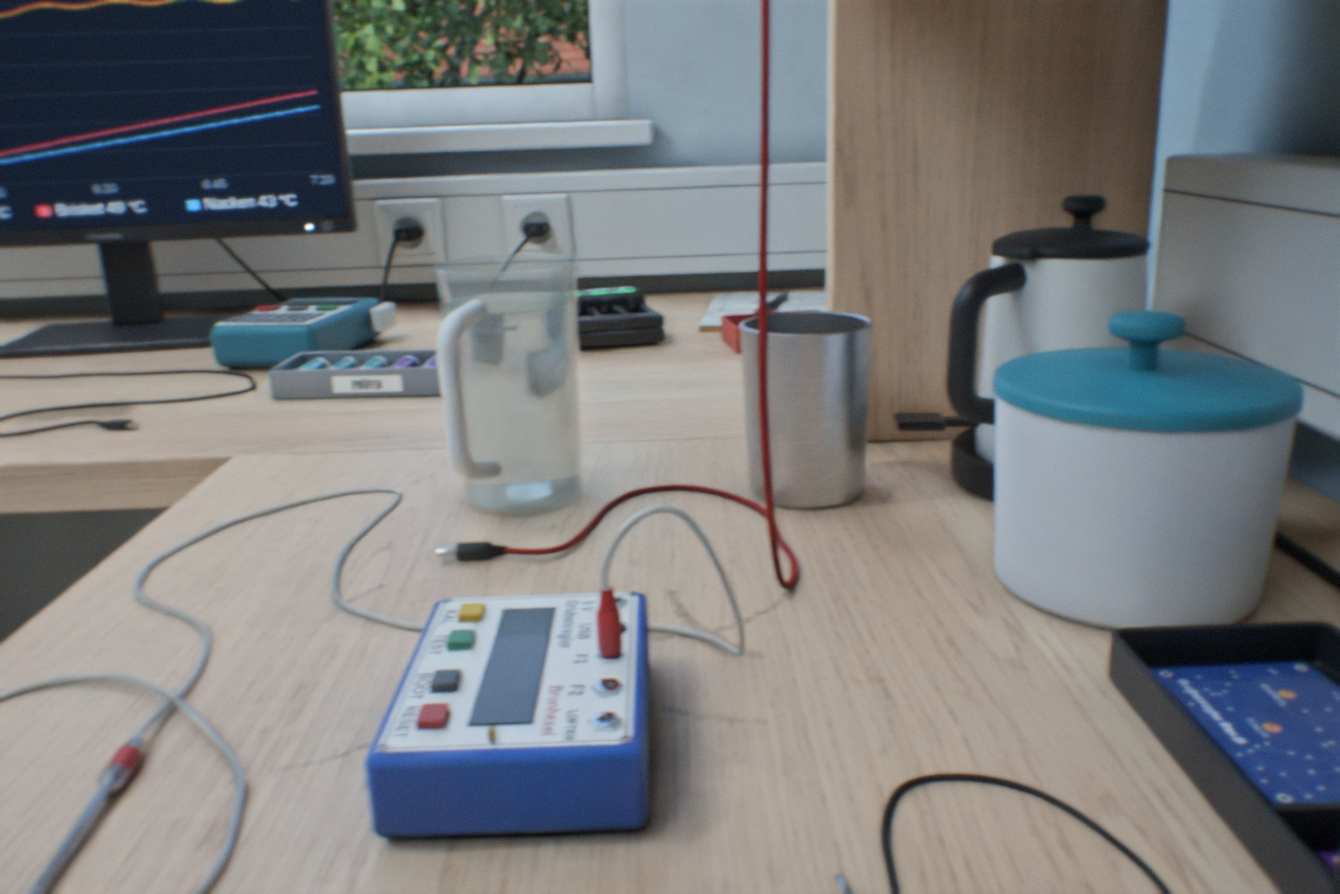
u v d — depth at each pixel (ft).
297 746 1.380
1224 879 1.087
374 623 1.713
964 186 2.377
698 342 3.725
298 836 1.205
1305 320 1.853
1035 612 1.670
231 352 3.505
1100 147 2.356
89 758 1.370
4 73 3.803
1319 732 1.273
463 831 1.170
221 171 3.971
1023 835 1.163
